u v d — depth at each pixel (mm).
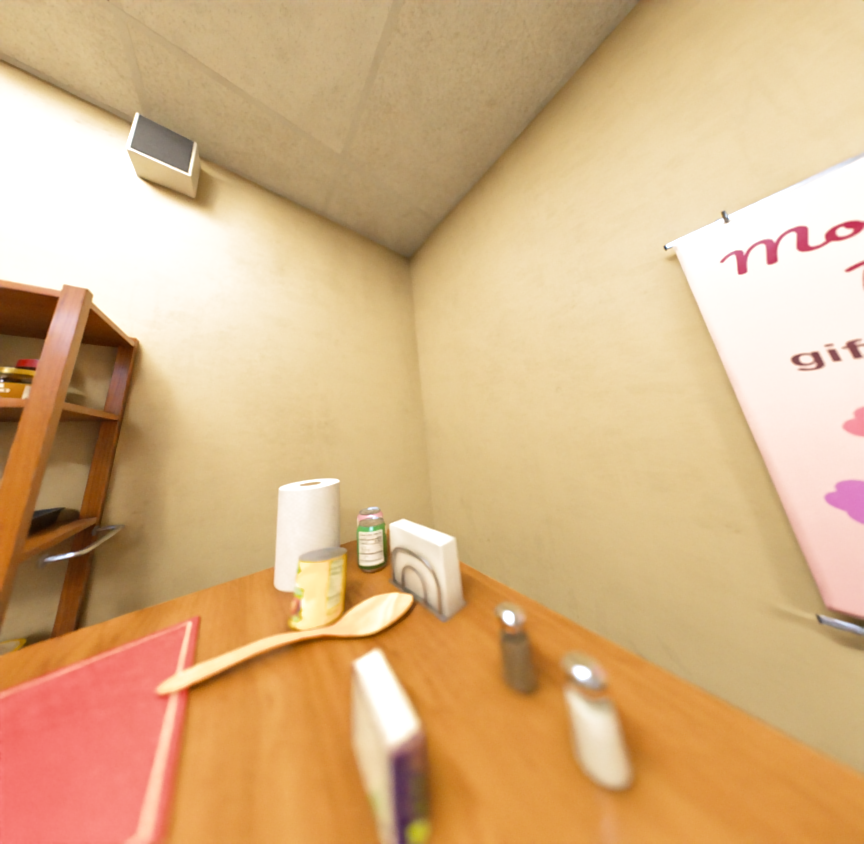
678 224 579
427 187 1152
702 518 517
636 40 673
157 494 684
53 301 478
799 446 414
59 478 594
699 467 526
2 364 586
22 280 635
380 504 1067
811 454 404
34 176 693
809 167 445
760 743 199
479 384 1039
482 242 1084
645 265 623
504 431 924
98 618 579
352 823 170
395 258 1523
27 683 284
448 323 1232
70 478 604
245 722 235
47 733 231
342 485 991
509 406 914
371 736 187
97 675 289
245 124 888
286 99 830
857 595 367
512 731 216
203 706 252
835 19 435
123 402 674
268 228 1073
